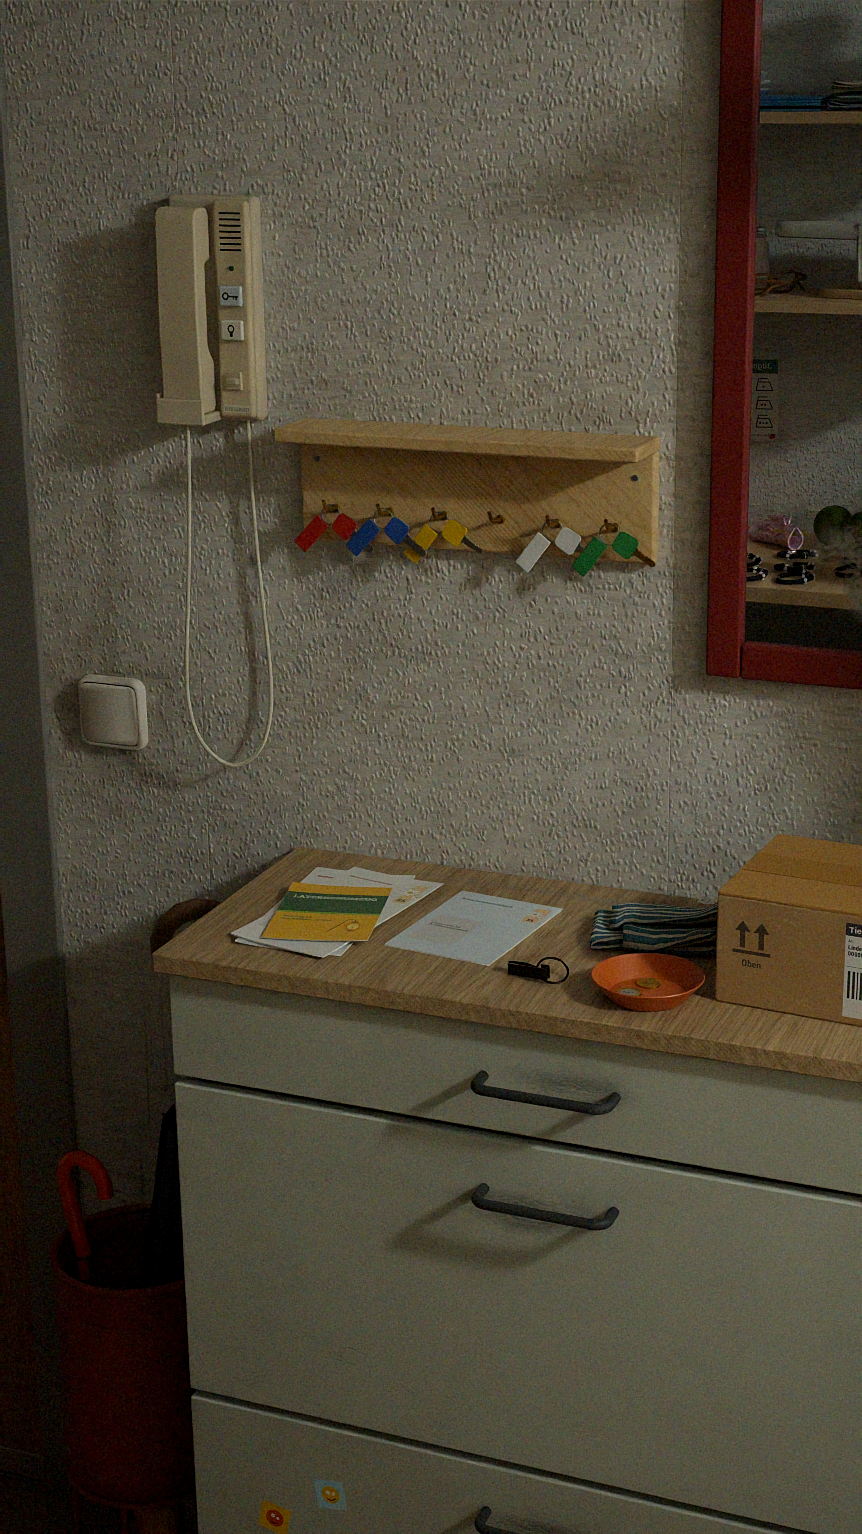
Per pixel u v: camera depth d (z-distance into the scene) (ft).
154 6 7.458
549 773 7.702
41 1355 9.303
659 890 7.669
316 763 8.044
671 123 6.916
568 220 7.127
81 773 8.446
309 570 7.834
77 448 8.052
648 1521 7.161
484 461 7.412
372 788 7.985
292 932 7.312
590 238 7.116
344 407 7.607
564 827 7.739
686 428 7.172
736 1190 6.701
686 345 7.096
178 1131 7.437
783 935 6.638
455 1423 7.342
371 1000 6.956
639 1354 6.995
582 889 7.707
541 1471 7.313
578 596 7.477
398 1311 7.302
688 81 6.861
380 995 6.938
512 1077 6.887
